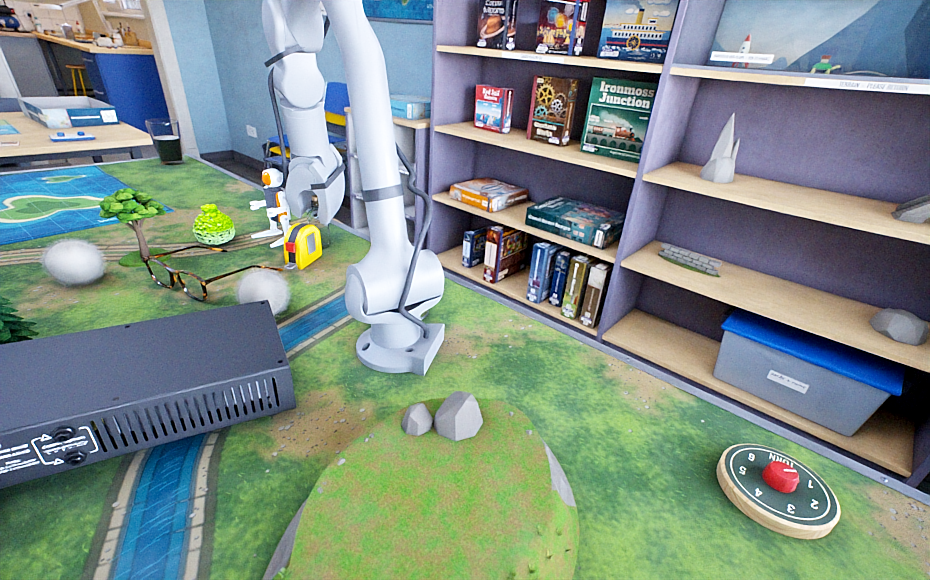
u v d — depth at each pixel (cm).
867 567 41.0
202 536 39.7
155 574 37.0
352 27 48.6
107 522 40.5
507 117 225.1
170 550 38.6
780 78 139.1
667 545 41.4
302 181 79.8
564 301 220.4
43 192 108.5
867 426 169.4
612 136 191.8
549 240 227.2
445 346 65.5
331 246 92.5
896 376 154.3
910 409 174.6
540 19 197.8
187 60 421.8
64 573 36.8
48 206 101.4
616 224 205.0
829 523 42.6
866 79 127.7
